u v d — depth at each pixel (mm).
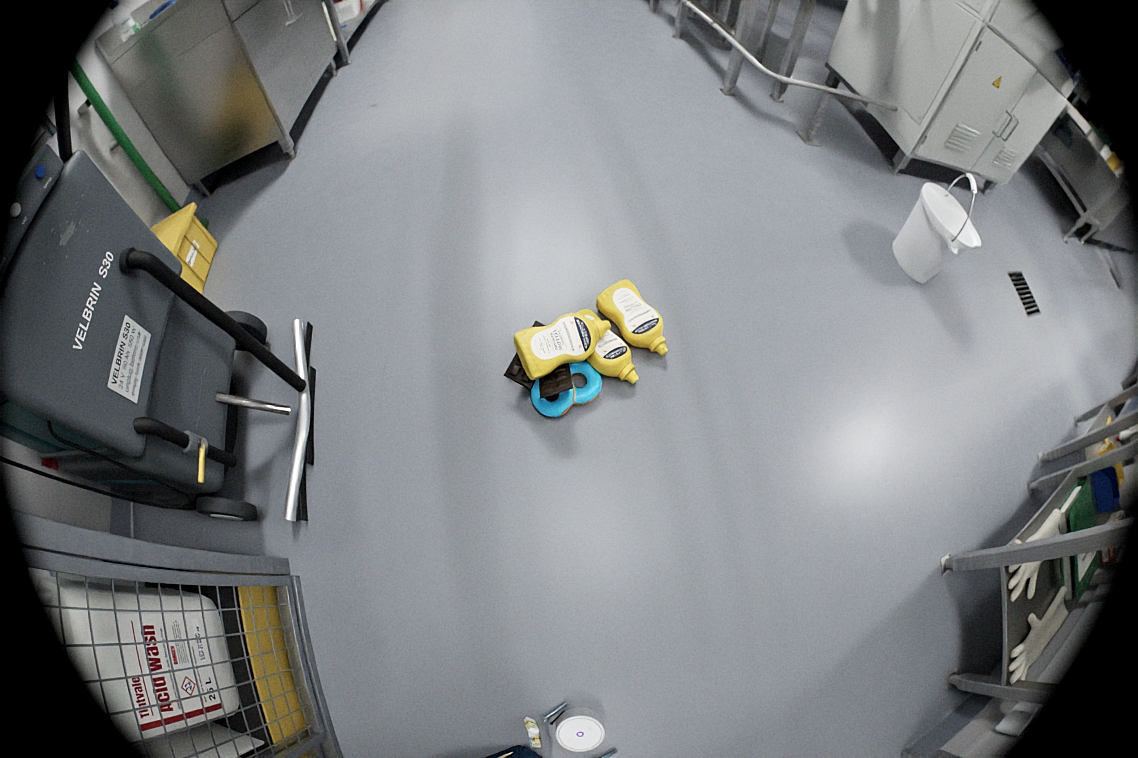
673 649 703
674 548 792
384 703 626
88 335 302
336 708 603
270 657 573
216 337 715
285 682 578
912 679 591
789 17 2122
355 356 953
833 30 2158
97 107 455
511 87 1412
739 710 629
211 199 1252
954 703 516
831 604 717
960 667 568
